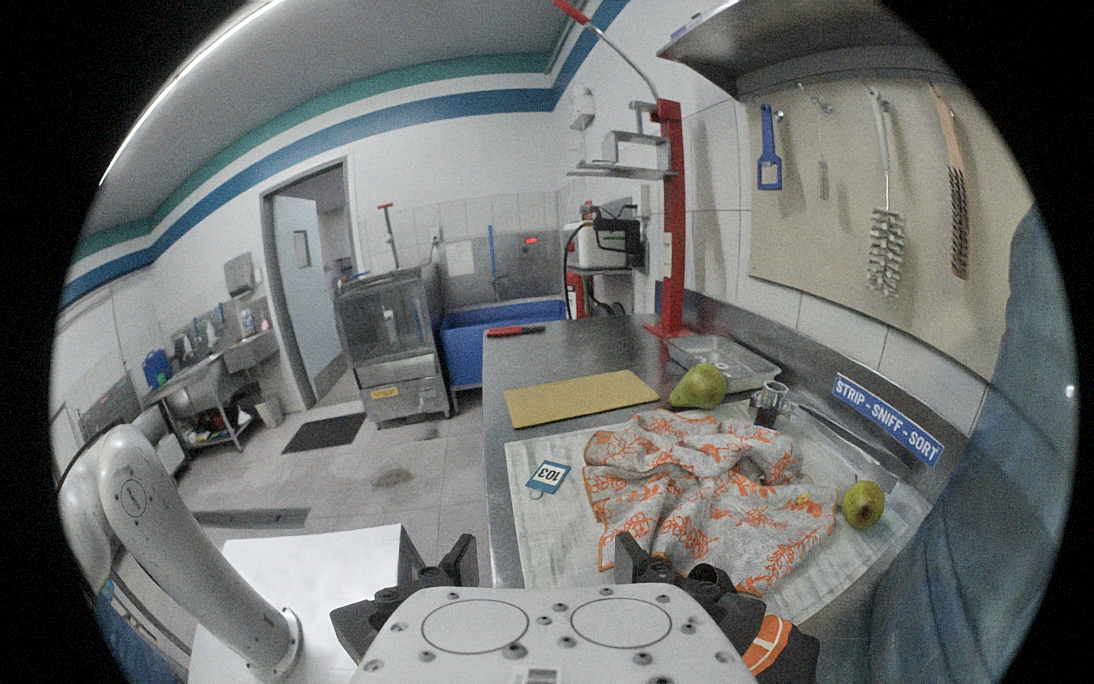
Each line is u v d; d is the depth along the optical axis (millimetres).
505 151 1884
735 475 319
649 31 511
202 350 1759
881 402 334
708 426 416
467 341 1982
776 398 395
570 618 77
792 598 208
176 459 1357
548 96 1694
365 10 438
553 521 325
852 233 317
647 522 275
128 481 64
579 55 1034
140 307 974
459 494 1538
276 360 2139
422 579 110
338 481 1604
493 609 81
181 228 1082
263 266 1721
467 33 1035
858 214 290
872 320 338
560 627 72
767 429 366
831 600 192
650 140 588
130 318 834
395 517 1389
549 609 82
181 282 1350
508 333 908
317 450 1880
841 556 229
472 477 1650
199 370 1376
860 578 199
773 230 489
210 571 142
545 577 266
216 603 134
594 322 984
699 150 619
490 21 938
